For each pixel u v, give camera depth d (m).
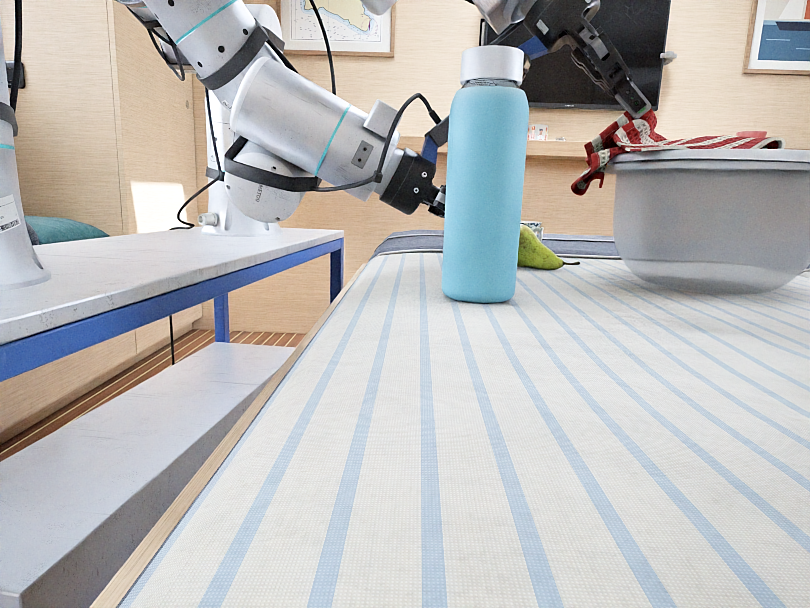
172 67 0.978
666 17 2.138
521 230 0.715
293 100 0.617
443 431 0.225
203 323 2.526
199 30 0.666
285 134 0.627
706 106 2.268
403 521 0.163
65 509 0.576
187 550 0.159
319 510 0.171
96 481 0.632
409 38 2.250
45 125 1.780
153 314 0.527
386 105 0.629
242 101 0.612
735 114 2.271
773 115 2.267
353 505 0.172
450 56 2.259
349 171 0.646
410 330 0.394
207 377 0.988
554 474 0.192
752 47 2.210
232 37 0.679
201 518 0.178
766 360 0.363
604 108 2.215
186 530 0.175
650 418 0.256
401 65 2.272
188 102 2.274
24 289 0.461
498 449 0.210
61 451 0.700
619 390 0.294
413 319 0.426
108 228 1.843
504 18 0.650
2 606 0.460
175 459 0.691
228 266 0.680
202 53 0.683
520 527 0.159
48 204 1.833
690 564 0.147
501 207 0.463
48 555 0.505
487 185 0.458
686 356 0.366
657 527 0.163
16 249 0.475
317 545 0.153
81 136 1.784
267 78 0.613
